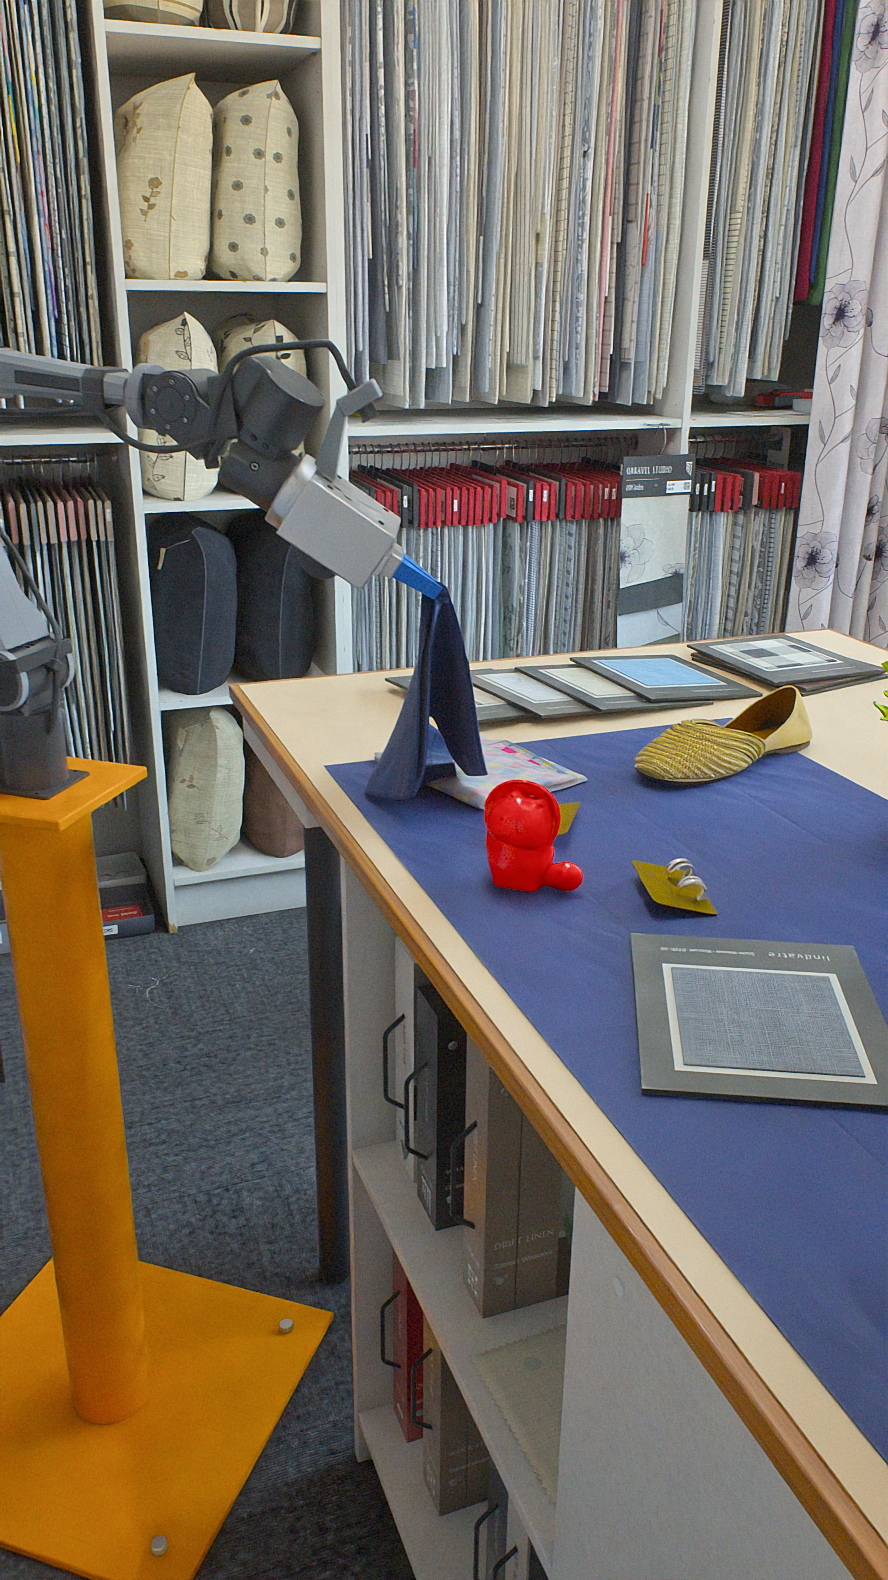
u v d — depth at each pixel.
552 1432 1.010
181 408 1.045
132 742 3.080
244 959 2.701
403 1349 1.413
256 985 2.598
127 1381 1.549
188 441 1.055
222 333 2.585
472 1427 1.332
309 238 2.518
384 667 2.836
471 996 0.849
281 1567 1.397
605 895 0.993
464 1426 1.327
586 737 1.361
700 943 0.908
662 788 1.217
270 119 2.330
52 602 2.668
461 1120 1.192
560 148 2.570
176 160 2.304
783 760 1.296
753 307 2.835
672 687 1.506
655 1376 0.660
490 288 2.590
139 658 2.700
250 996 2.556
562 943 0.917
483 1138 1.059
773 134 2.704
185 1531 1.423
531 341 2.683
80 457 2.584
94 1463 1.505
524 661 1.660
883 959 0.898
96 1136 1.408
